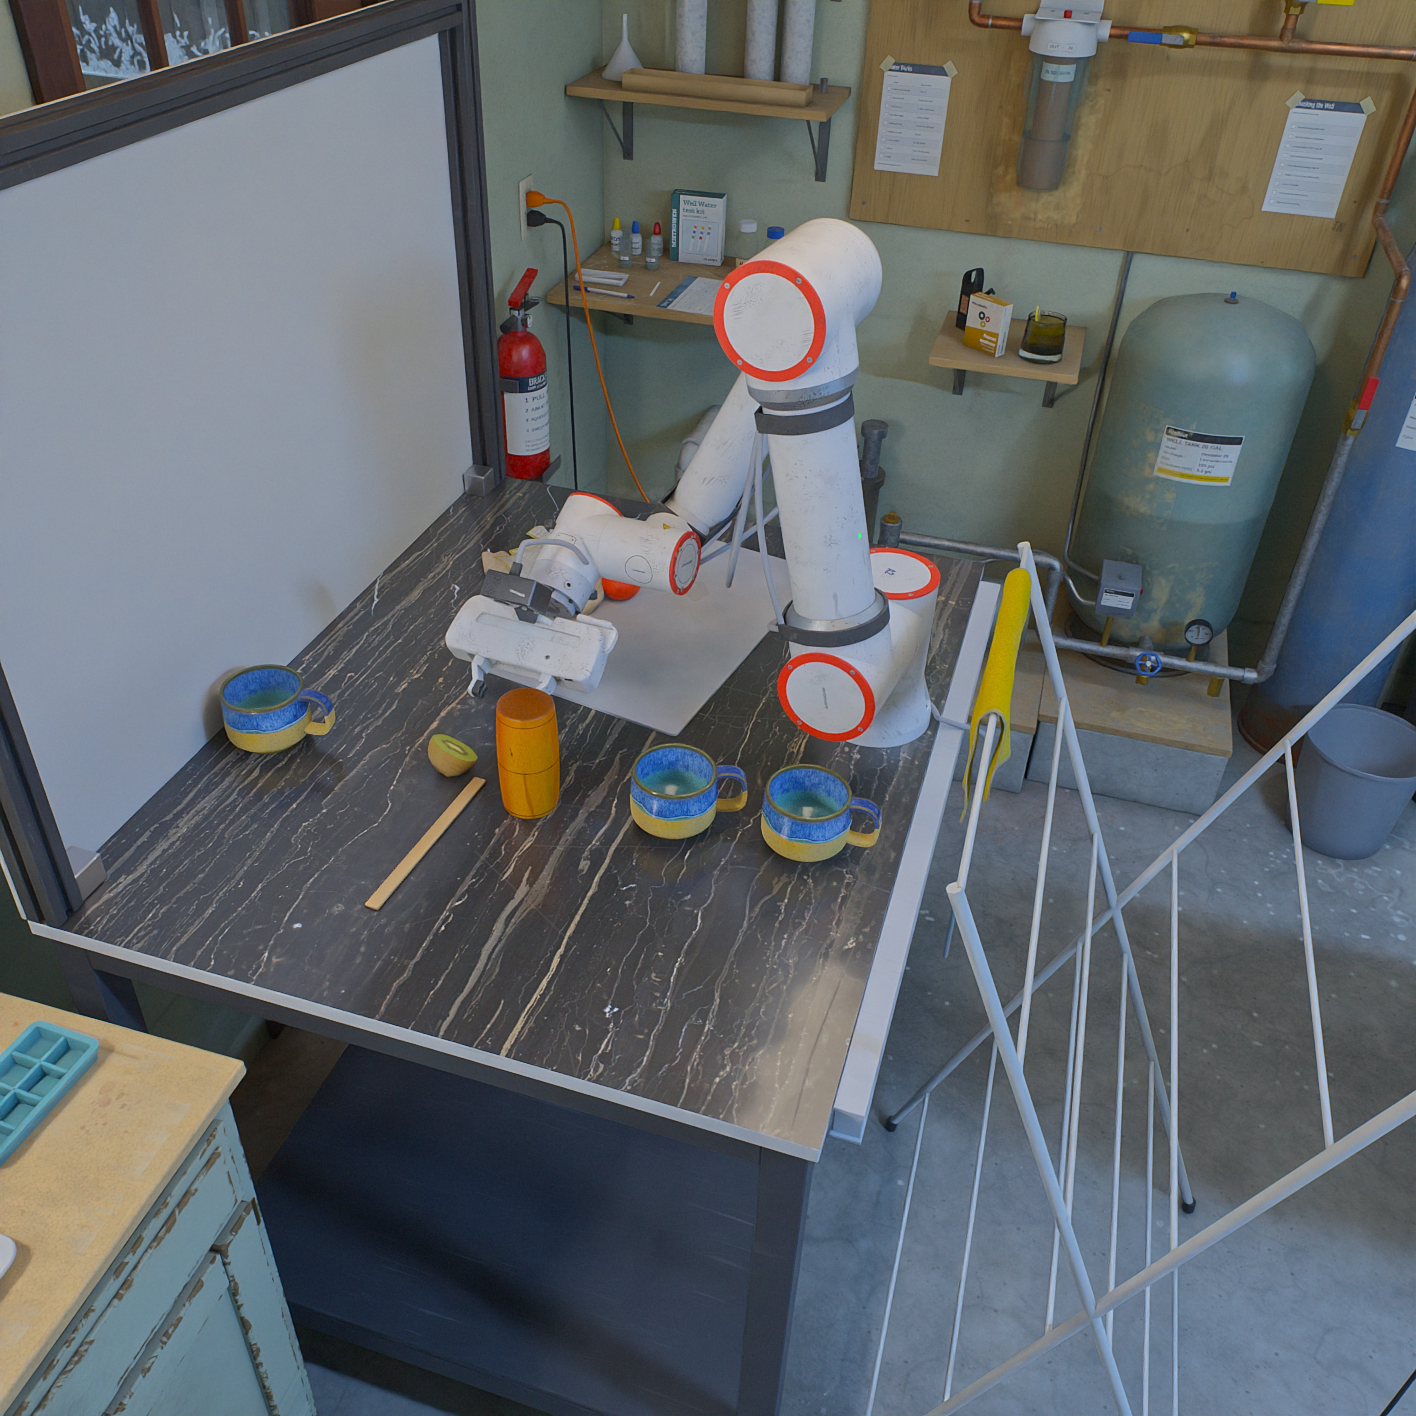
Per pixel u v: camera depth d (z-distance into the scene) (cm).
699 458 157.5
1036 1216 209.9
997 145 278.4
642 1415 160.7
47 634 130.5
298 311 160.0
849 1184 213.2
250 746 156.0
